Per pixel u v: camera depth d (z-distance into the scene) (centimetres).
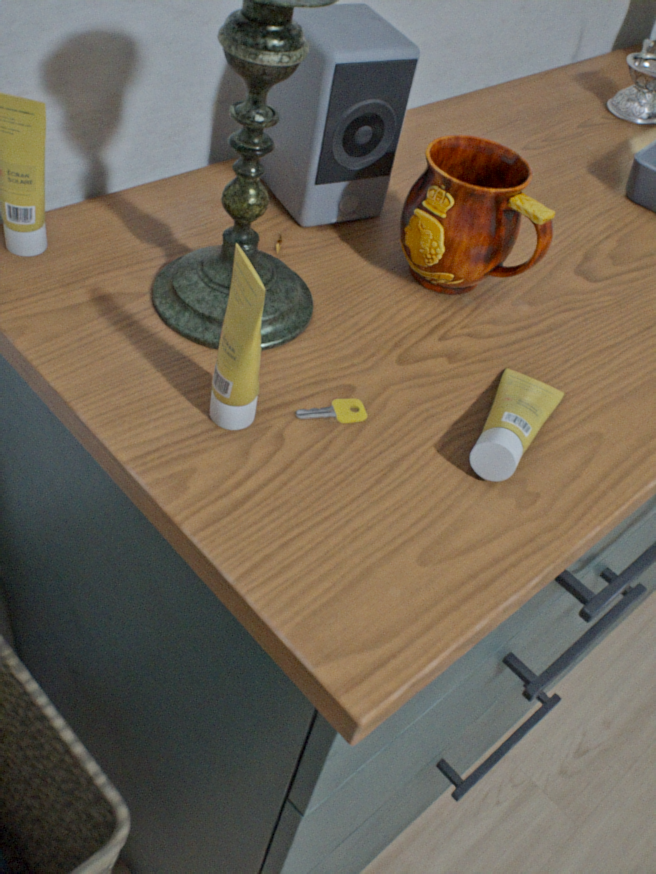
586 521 57.8
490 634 65.4
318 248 75.2
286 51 52.2
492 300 74.0
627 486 60.8
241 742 63.5
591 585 88.6
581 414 65.4
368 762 64.6
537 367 68.5
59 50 66.3
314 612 49.4
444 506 56.7
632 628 160.5
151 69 73.0
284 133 74.7
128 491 56.1
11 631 113.0
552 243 82.1
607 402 66.9
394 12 88.7
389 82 69.4
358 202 77.4
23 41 63.9
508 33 104.4
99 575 72.5
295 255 73.9
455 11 95.1
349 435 59.9
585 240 83.5
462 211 66.5
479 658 69.1
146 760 86.4
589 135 100.2
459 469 59.3
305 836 66.4
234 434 58.2
